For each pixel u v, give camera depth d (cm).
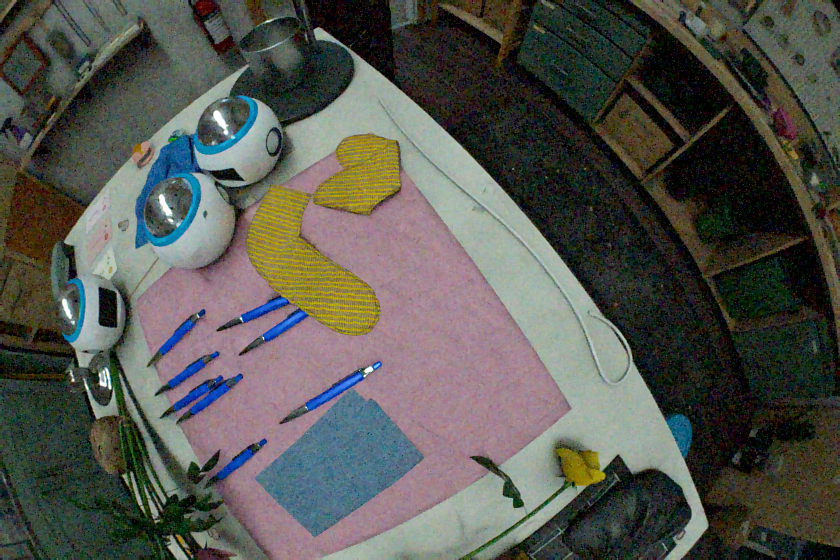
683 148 89.0
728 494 78.0
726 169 106.0
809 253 64.2
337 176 35.8
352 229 35.1
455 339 32.4
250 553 25.6
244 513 27.2
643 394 30.5
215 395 29.7
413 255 34.4
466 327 32.6
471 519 27.7
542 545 26.1
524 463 29.2
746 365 98.1
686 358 114.3
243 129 27.8
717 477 95.9
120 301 30.5
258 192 36.5
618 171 137.5
